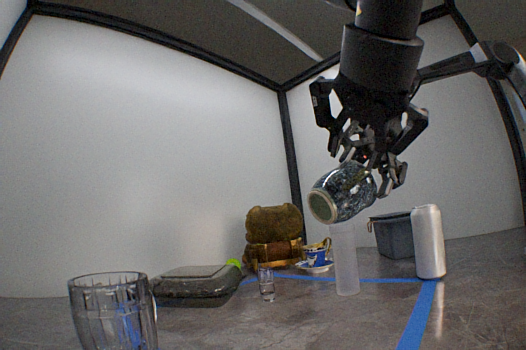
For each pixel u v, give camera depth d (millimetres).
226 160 931
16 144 376
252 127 1088
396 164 382
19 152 383
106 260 527
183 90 835
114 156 605
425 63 753
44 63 439
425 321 230
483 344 131
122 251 568
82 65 543
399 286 387
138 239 613
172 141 765
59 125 483
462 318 199
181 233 722
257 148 1083
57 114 480
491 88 558
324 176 350
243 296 484
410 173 813
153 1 1007
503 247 385
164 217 691
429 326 215
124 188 612
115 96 628
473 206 630
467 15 1083
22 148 391
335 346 231
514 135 497
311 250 640
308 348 237
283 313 364
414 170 801
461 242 586
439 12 645
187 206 761
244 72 1075
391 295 353
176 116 794
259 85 1200
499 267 292
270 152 1146
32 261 368
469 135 646
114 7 946
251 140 1064
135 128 669
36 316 249
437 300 277
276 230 743
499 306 179
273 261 749
